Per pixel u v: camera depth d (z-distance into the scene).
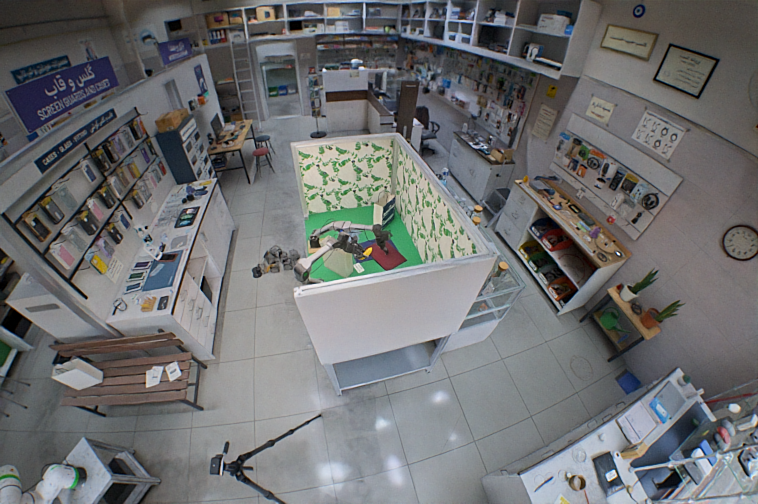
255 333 2.545
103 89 1.715
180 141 2.695
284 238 3.561
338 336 1.302
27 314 1.280
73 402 1.437
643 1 1.454
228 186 4.506
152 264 2.013
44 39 2.555
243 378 2.205
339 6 5.468
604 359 2.343
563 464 1.200
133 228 1.995
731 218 1.276
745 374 1.165
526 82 3.045
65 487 0.891
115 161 1.797
